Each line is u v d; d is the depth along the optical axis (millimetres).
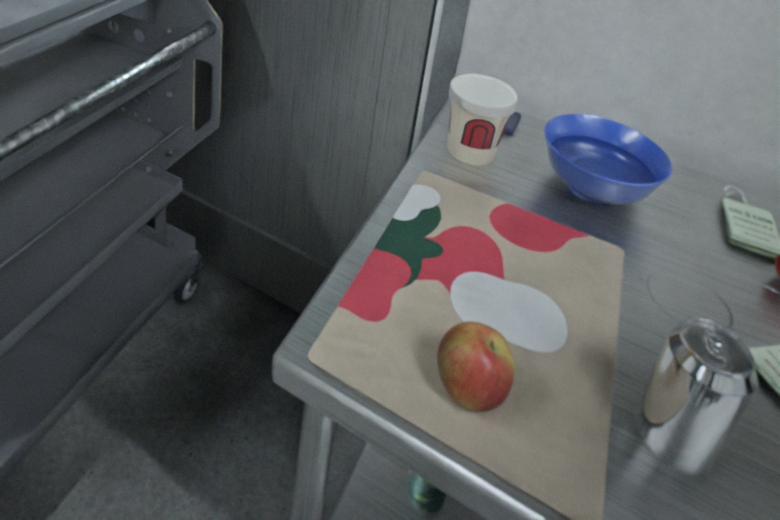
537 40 1066
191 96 1425
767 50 891
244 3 1413
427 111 1220
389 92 1261
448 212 814
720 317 685
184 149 1495
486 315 663
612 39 1000
